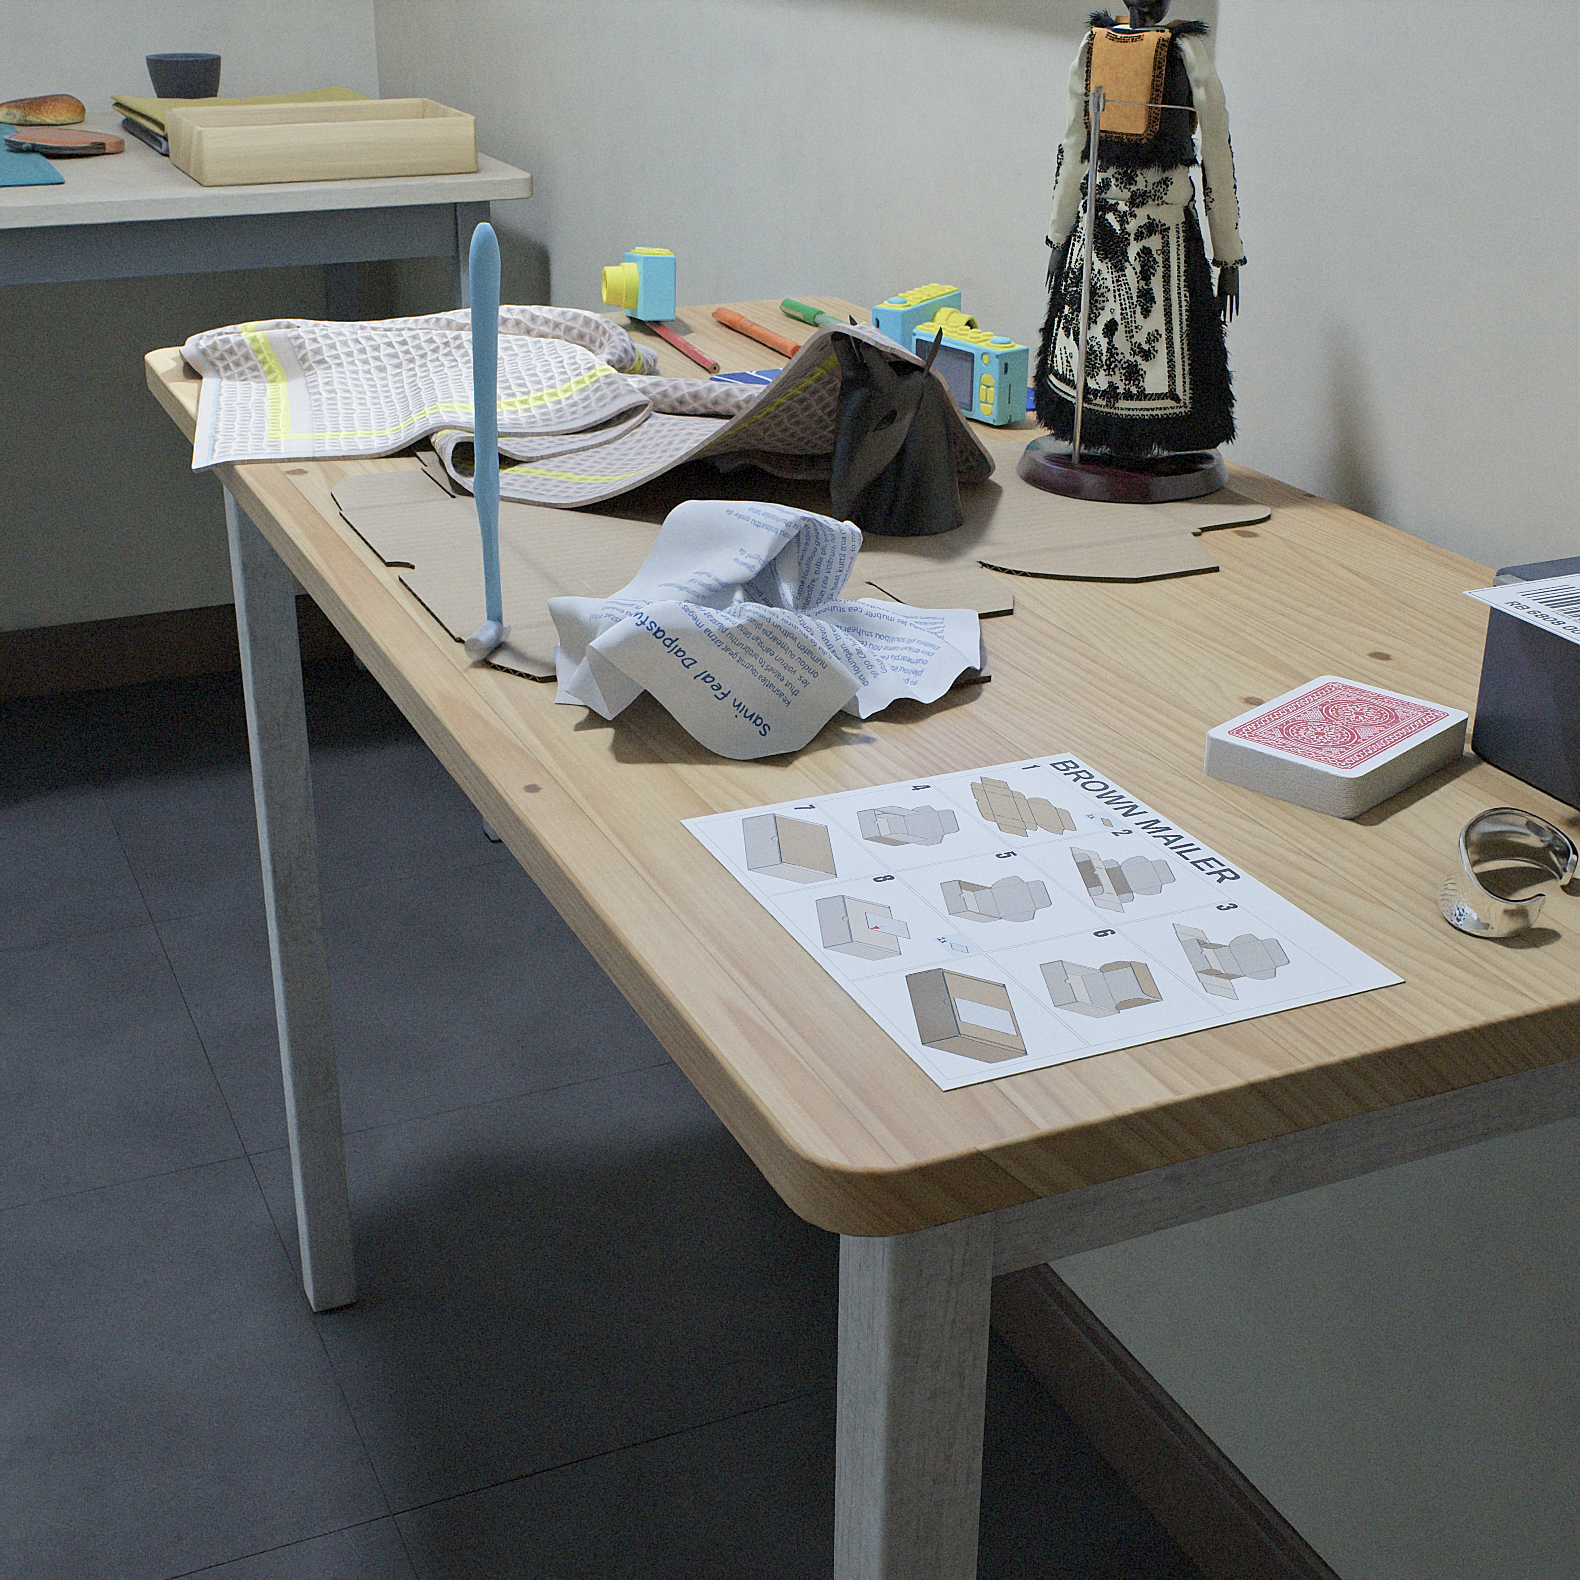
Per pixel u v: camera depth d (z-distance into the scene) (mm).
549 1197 1902
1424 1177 1218
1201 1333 1467
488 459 904
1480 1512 1220
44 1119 2012
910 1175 579
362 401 1334
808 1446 1610
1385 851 760
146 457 2945
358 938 2345
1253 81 1200
